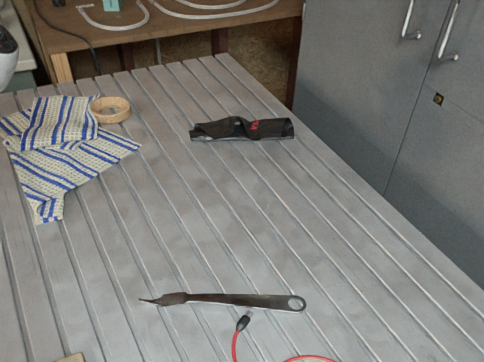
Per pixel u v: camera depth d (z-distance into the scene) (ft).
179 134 3.488
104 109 3.698
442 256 2.694
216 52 6.760
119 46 6.150
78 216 2.855
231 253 2.695
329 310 2.414
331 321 2.368
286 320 2.366
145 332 2.298
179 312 2.384
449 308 2.440
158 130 3.518
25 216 2.848
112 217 2.855
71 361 2.148
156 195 3.005
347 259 2.661
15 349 2.217
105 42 4.295
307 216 2.901
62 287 2.478
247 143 3.427
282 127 3.471
